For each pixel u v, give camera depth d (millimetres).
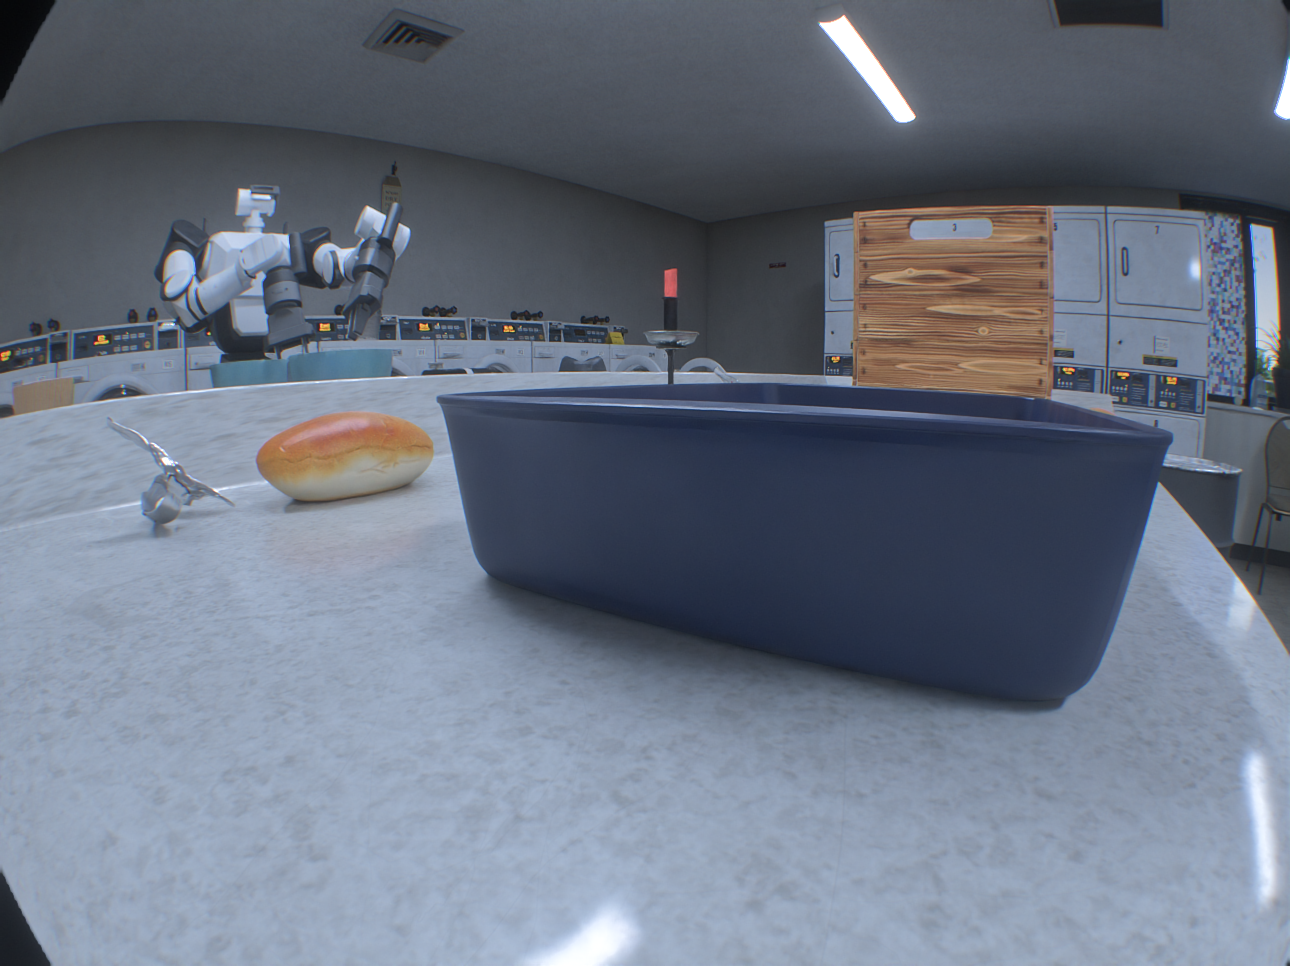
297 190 3146
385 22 2125
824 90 3018
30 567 202
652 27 2439
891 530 145
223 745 116
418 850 97
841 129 3557
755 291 6017
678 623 190
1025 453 120
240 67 2150
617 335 4338
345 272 1333
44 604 166
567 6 2230
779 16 2298
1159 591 215
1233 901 58
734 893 92
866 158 4044
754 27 2411
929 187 4527
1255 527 2778
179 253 1127
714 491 168
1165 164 2902
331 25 2054
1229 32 1236
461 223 4115
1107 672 154
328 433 384
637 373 916
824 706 152
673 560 183
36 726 93
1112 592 123
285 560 259
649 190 5134
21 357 1470
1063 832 95
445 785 117
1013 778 114
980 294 818
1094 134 2856
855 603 155
